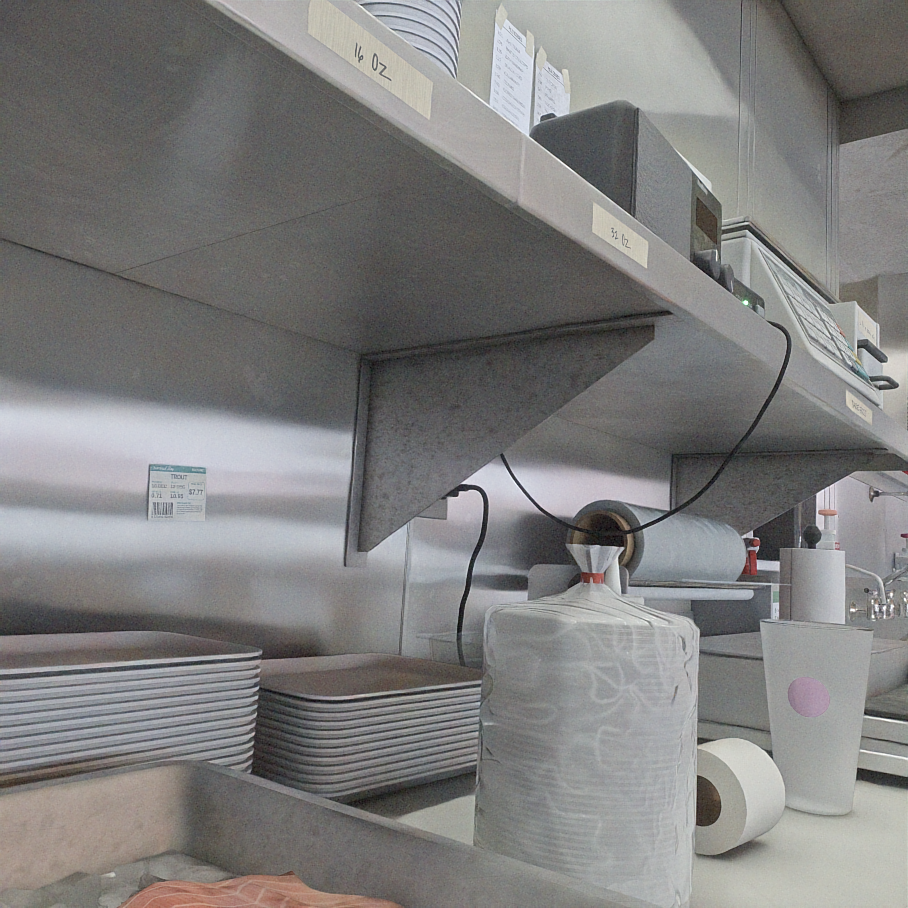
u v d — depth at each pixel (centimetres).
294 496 86.4
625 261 54.4
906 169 279.4
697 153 174.2
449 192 51.1
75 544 68.2
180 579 75.7
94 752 48.4
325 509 89.7
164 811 45.0
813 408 109.0
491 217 54.4
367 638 94.2
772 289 98.3
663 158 67.8
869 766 79.2
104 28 36.7
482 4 115.2
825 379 91.2
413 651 100.2
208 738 55.1
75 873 40.5
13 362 64.7
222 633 79.0
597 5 141.5
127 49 38.2
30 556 65.3
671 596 114.7
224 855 42.8
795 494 145.7
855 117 264.3
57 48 38.4
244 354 82.0
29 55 39.1
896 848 60.3
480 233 57.2
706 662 90.9
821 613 154.3
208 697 55.2
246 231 59.5
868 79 254.3
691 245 73.5
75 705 47.9
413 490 88.6
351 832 38.7
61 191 54.5
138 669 50.9
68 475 67.9
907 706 89.2
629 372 95.3
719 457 155.0
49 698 46.6
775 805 57.8
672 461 159.1
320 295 73.5
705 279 65.0
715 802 61.0
